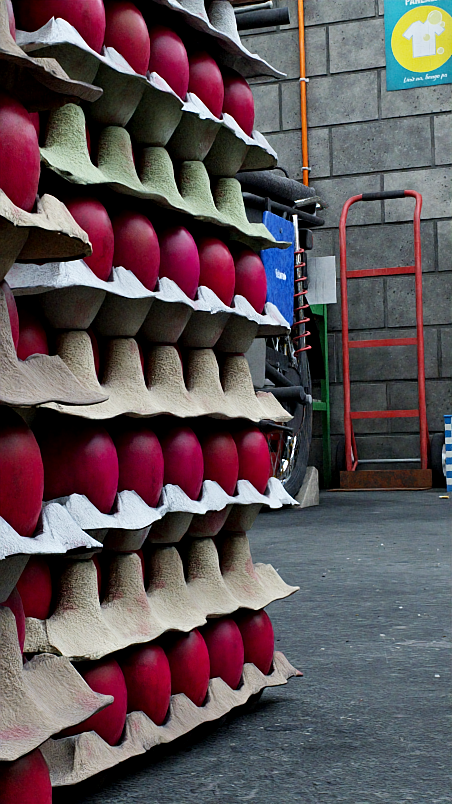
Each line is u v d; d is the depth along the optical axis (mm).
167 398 693
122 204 658
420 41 4961
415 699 815
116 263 645
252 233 784
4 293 442
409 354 4946
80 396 468
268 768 649
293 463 3476
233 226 745
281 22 2503
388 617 1207
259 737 719
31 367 464
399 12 4993
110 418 595
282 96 5158
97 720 598
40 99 485
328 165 5082
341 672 919
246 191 3045
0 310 436
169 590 695
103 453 608
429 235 4931
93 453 604
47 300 610
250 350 2882
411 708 787
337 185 5067
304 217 3370
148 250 653
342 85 5070
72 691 467
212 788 613
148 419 704
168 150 753
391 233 4984
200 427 739
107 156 657
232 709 784
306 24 5130
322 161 5091
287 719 765
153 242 658
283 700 823
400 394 4954
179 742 695
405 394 4947
